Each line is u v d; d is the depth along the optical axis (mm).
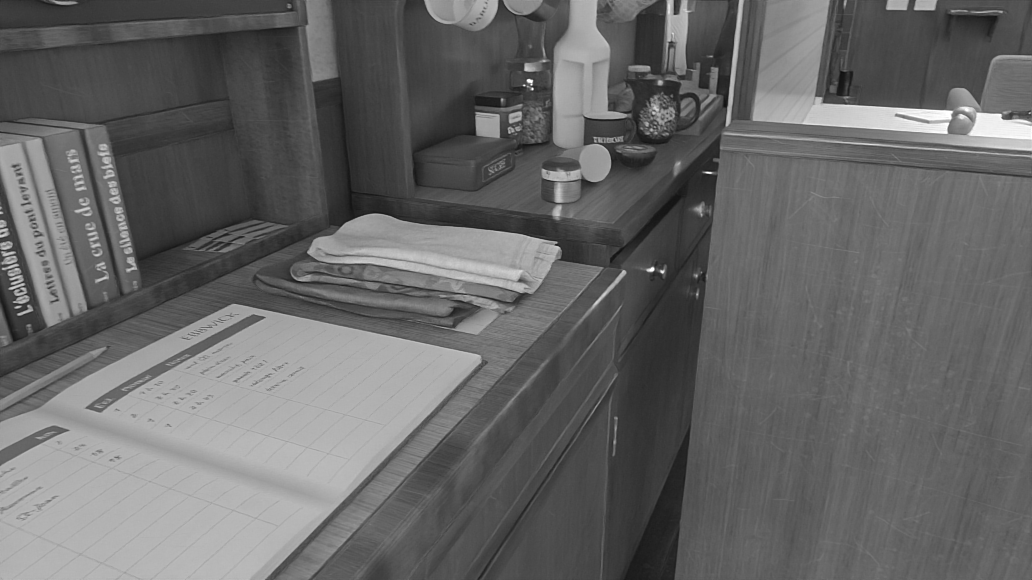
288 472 464
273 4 801
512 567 626
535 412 604
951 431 777
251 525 415
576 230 1033
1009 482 771
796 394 835
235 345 621
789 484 882
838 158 713
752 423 872
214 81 913
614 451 896
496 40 1532
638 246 1117
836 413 823
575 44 1373
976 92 6074
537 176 1266
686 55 2982
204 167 920
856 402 809
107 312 672
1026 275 692
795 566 922
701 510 950
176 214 893
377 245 771
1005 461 765
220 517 421
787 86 1798
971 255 706
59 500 436
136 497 438
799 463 866
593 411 781
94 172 661
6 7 555
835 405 820
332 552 411
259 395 545
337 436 495
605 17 1694
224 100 919
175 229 895
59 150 627
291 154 912
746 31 1062
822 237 758
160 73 841
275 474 464
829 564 900
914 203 710
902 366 773
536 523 667
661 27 2392
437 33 1319
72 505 432
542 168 1111
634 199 1131
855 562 883
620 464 1256
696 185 1474
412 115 1288
